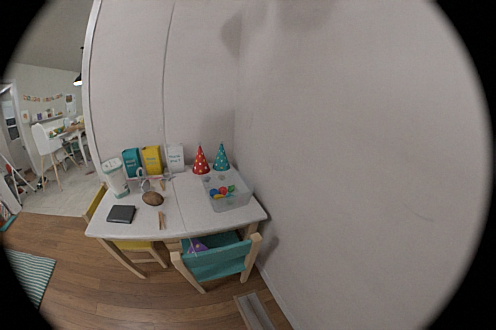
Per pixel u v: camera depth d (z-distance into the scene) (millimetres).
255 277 597
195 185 600
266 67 417
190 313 348
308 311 244
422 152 72
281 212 440
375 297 83
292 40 268
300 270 330
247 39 502
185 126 708
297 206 363
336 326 120
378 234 134
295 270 354
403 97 86
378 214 143
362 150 179
